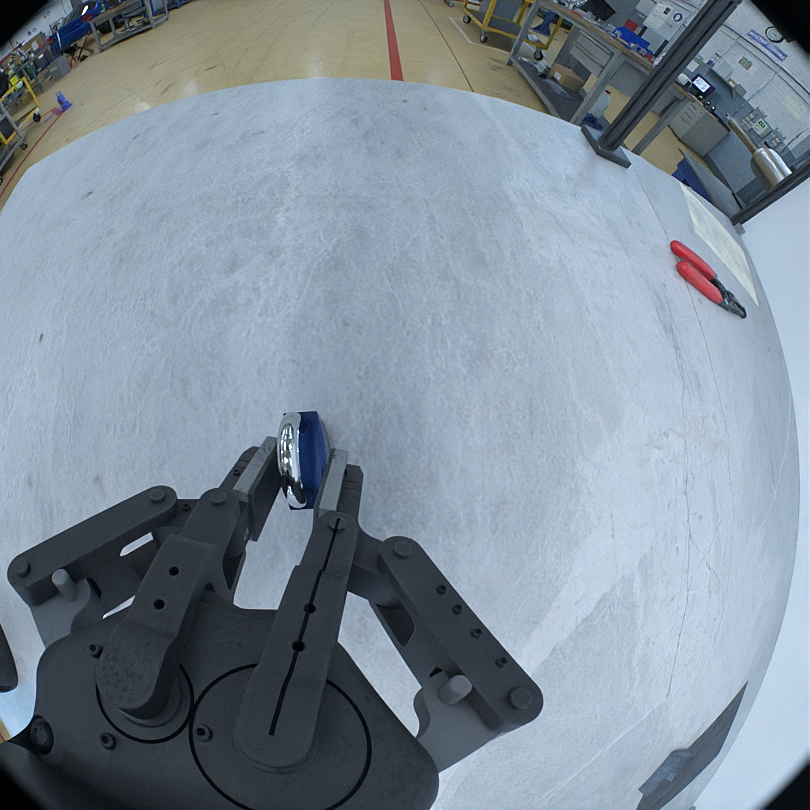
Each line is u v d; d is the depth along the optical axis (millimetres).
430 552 170
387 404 181
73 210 165
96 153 179
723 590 202
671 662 179
